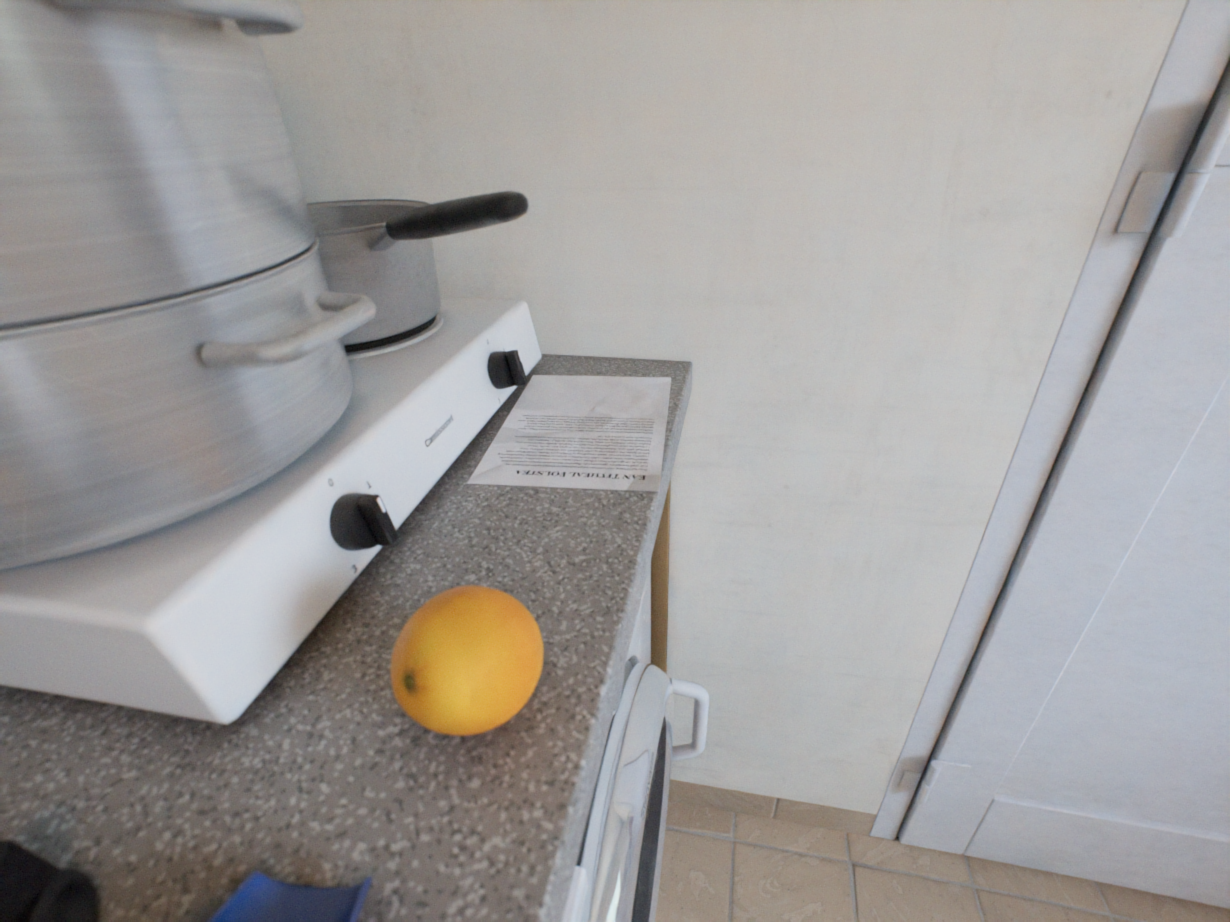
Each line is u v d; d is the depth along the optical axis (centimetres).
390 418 39.1
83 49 20.0
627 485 44.6
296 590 30.5
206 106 23.9
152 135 22.2
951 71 48.4
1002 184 51.7
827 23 48.3
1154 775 84.8
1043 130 49.2
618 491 44.1
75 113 20.2
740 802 108.8
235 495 29.3
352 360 47.7
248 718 28.1
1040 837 95.6
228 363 24.8
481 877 22.1
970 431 63.8
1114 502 63.7
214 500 27.7
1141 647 73.9
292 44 57.1
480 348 51.2
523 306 60.6
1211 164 46.3
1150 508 63.3
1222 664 72.9
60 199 20.4
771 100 51.9
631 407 55.9
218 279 25.3
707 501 75.3
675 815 110.6
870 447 67.1
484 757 26.2
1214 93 46.7
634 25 51.0
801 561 77.3
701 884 100.6
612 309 64.7
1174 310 53.3
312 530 31.8
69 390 22.4
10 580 25.8
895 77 49.3
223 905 20.1
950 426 64.0
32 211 20.0
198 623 25.3
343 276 44.6
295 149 62.3
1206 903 95.7
